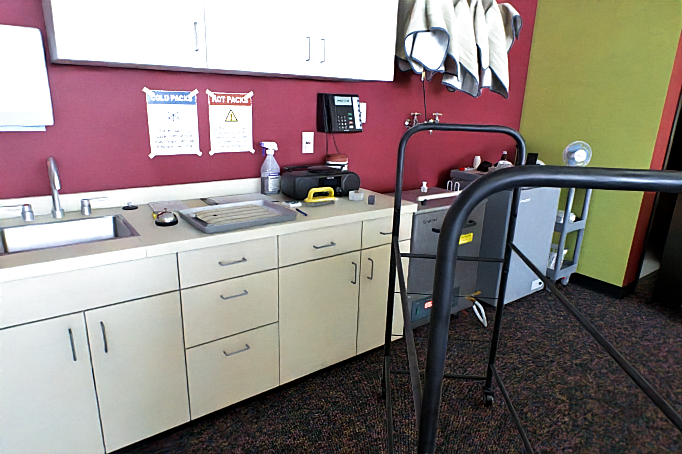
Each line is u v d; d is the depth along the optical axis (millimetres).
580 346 2558
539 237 3028
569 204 3080
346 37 2057
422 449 709
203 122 2086
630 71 2938
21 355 1318
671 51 2741
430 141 3046
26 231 1616
